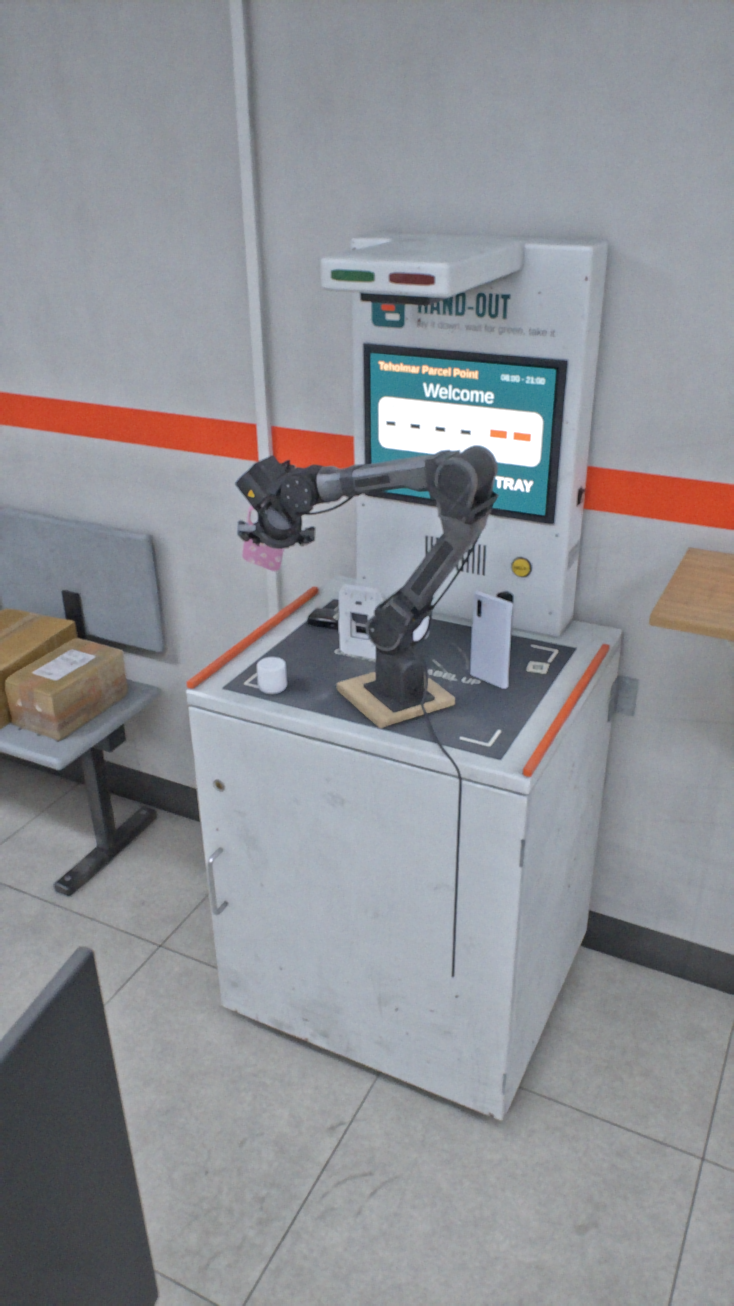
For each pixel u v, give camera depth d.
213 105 1.801
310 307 1.886
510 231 1.662
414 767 1.544
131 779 2.738
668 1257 1.643
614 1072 1.962
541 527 1.761
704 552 1.727
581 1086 1.935
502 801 1.491
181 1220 1.711
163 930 2.326
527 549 1.791
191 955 2.255
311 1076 1.965
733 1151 1.809
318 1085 1.946
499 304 1.625
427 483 1.420
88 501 2.363
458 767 1.501
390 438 1.811
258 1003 1.991
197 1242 1.677
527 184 1.618
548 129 1.569
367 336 1.754
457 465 1.372
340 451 1.991
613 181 1.559
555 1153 1.811
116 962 2.239
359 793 1.617
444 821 1.560
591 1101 1.905
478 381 1.689
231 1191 1.756
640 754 1.979
